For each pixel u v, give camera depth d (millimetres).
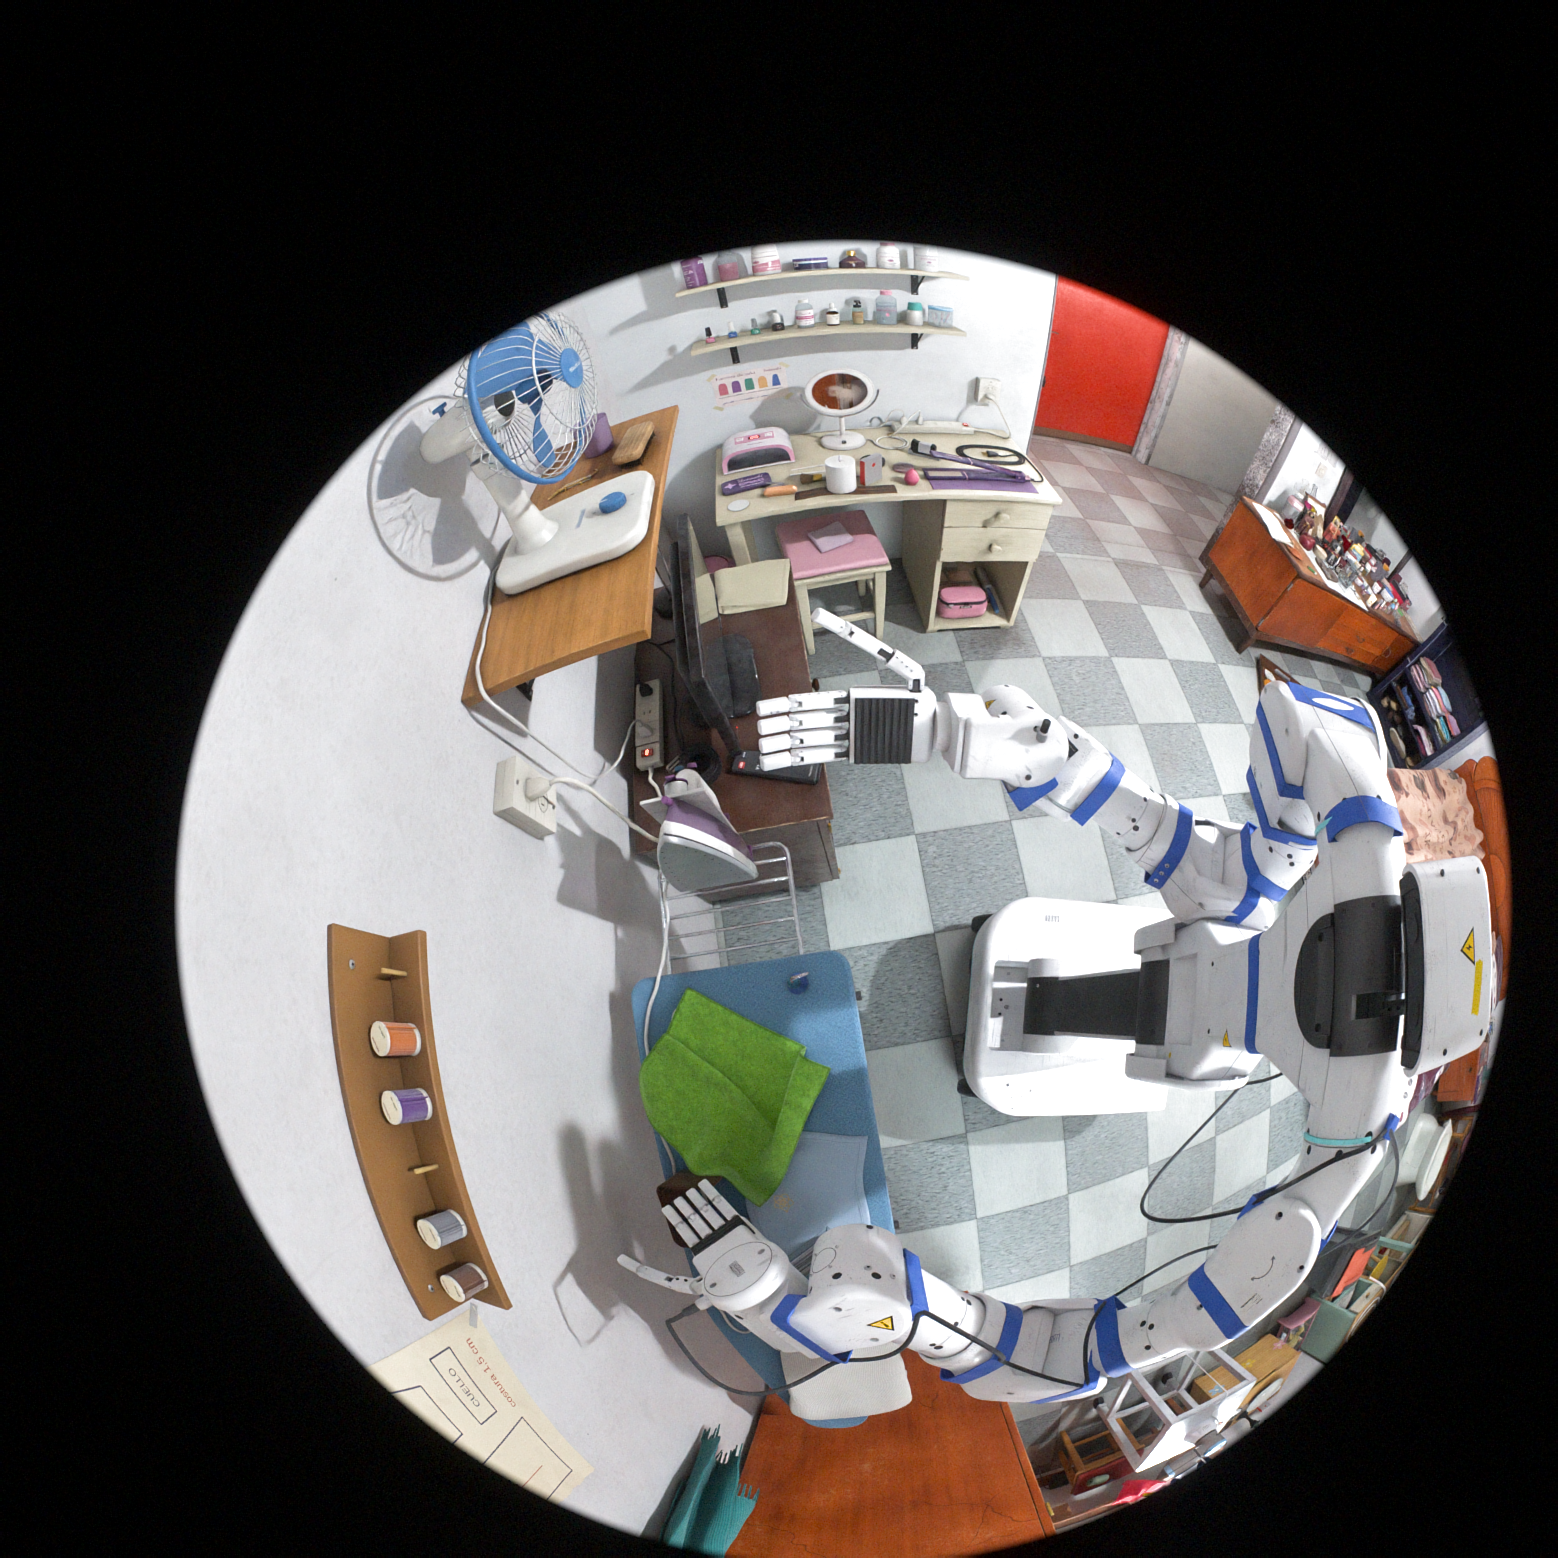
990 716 505
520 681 505
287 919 221
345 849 305
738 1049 775
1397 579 981
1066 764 551
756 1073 768
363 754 326
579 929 789
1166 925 639
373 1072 290
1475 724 698
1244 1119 1467
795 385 976
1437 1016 128
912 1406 778
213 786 114
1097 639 1812
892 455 1139
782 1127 705
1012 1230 1464
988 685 1784
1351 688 1767
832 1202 729
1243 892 512
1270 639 1599
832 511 1606
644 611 494
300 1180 156
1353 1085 224
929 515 1325
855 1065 766
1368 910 238
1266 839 468
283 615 151
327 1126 218
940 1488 435
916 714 533
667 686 1100
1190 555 1918
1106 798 558
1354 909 251
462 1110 417
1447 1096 1075
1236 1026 433
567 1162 590
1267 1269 218
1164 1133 1488
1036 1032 1059
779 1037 776
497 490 372
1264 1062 1499
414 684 398
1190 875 552
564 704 798
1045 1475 1094
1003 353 806
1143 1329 316
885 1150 1537
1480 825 960
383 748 357
